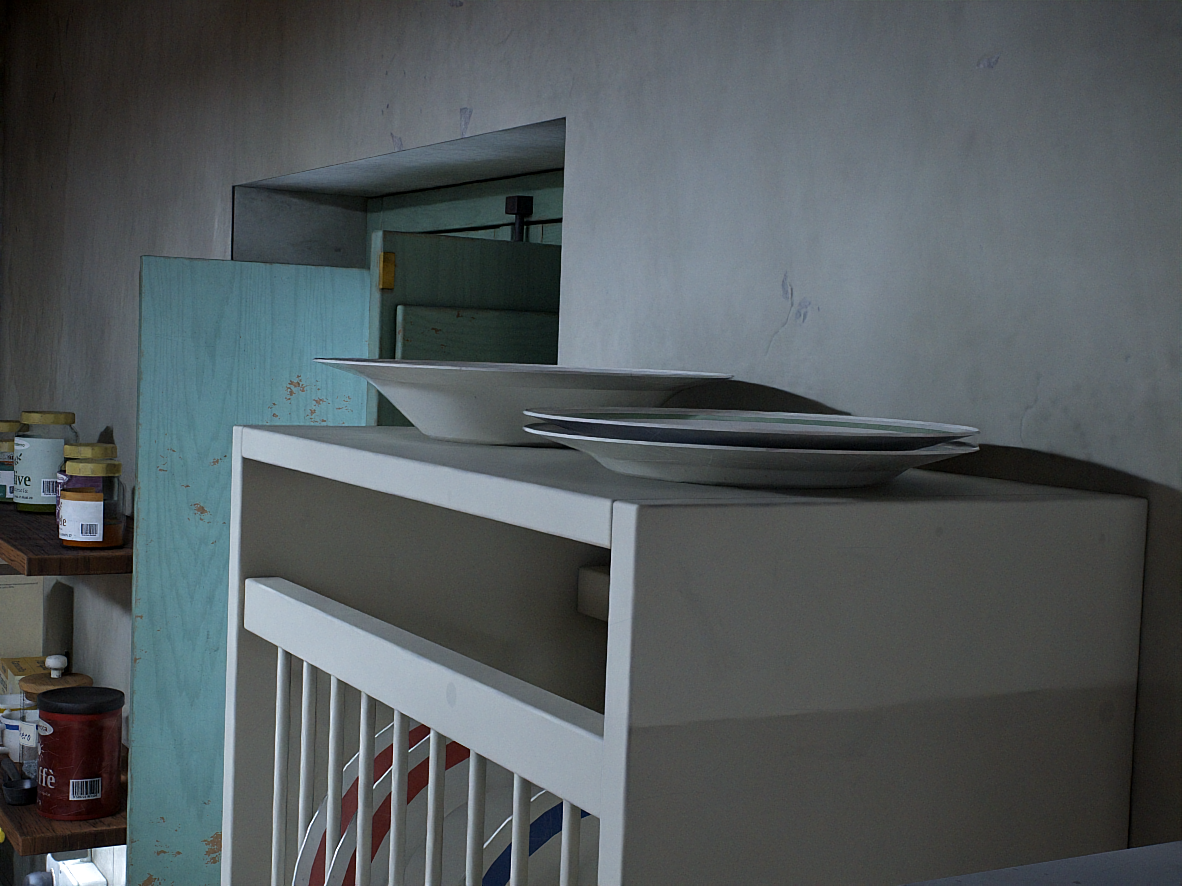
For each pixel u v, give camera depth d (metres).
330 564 0.993
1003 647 0.665
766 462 0.645
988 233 0.786
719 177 0.984
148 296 1.684
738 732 0.604
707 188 0.996
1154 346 0.699
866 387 0.864
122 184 2.217
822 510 0.616
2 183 2.963
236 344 1.726
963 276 0.801
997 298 0.780
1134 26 0.708
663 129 1.039
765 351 0.942
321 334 1.763
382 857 0.881
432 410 0.867
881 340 0.854
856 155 0.872
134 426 2.161
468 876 0.720
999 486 0.728
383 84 1.432
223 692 1.746
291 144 1.635
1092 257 0.729
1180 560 0.687
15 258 2.853
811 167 0.906
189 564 1.721
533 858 0.788
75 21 2.467
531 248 1.212
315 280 1.756
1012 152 0.772
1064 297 0.743
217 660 1.741
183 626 1.723
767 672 0.609
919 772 0.648
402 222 1.782
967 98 0.797
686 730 0.593
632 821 0.585
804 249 0.911
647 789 0.587
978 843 0.666
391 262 1.142
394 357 1.151
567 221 1.145
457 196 1.661
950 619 0.650
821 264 0.897
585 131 1.124
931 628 0.646
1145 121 0.703
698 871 0.600
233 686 0.971
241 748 0.974
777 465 0.649
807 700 0.619
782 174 0.929
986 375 0.787
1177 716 0.688
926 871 0.654
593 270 1.115
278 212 1.824
